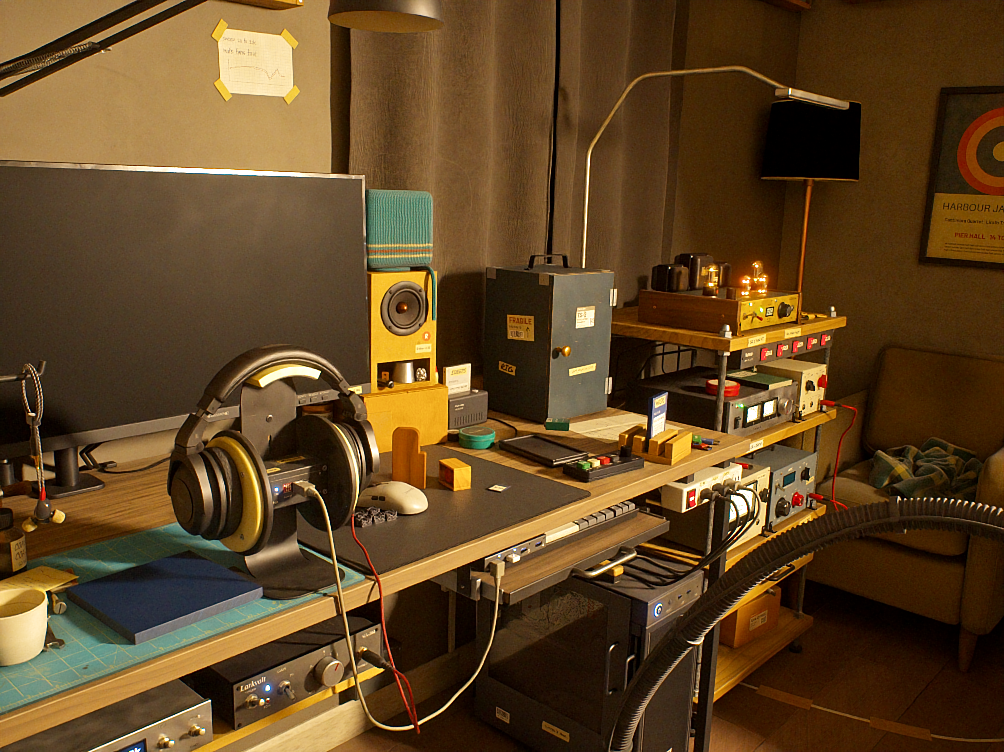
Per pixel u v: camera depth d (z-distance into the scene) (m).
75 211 1.123
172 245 1.223
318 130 1.679
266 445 1.060
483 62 1.868
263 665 0.996
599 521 1.511
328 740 1.927
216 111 1.522
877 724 2.083
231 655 0.930
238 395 1.327
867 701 2.184
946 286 2.817
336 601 1.025
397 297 1.561
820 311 3.108
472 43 1.849
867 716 2.119
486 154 1.922
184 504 0.956
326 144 1.698
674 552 1.999
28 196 1.080
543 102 2.032
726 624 2.227
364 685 1.938
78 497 1.313
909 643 2.479
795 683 2.257
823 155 2.717
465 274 1.944
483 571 1.209
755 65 2.846
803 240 2.902
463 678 2.231
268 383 0.985
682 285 1.998
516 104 2.015
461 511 1.297
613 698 1.752
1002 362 2.517
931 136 2.791
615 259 2.360
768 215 3.070
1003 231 2.680
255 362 0.980
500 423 1.810
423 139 1.760
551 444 1.628
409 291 1.567
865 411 2.797
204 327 1.273
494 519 1.270
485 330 1.898
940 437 2.591
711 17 2.613
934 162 2.777
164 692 0.947
